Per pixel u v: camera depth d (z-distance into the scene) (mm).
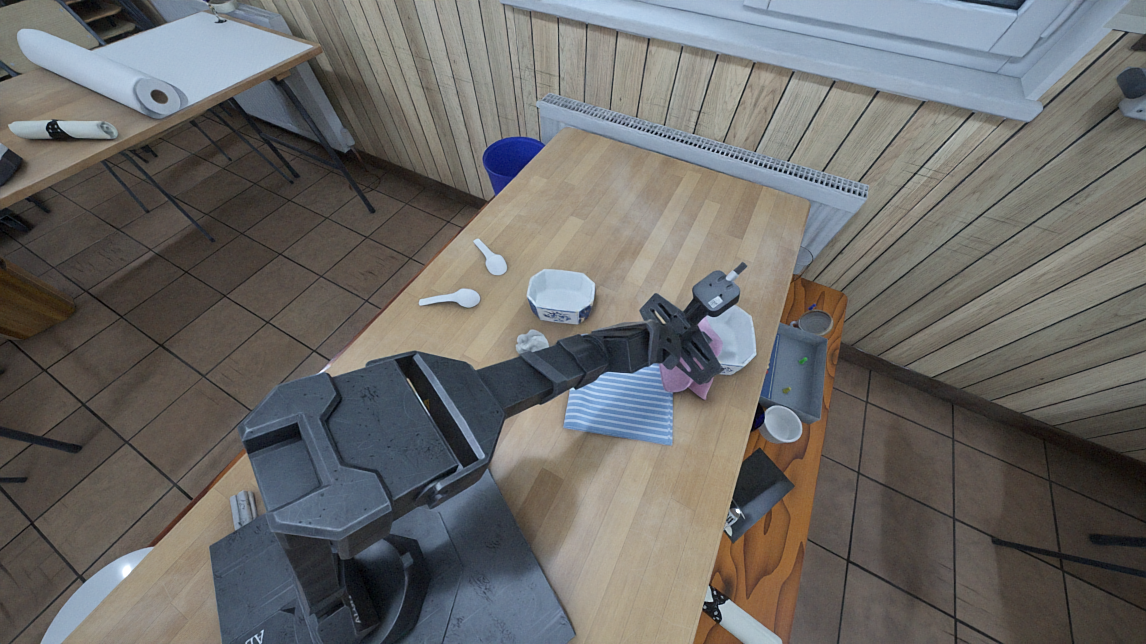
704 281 463
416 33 1320
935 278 1086
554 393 288
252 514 538
